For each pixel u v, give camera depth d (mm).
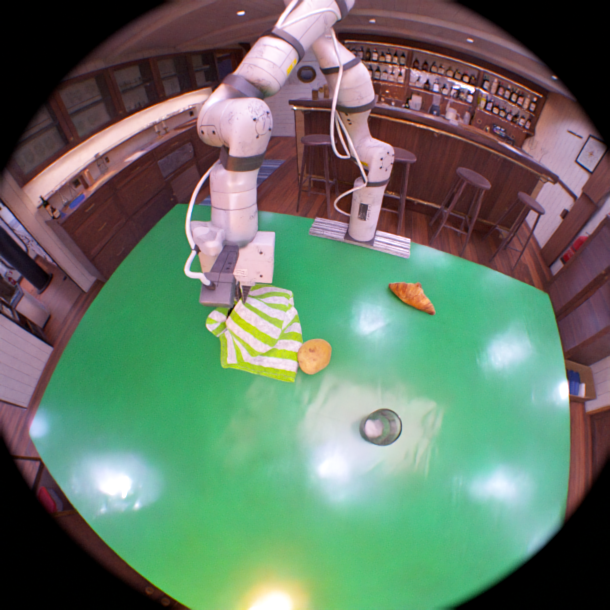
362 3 767
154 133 1902
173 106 1924
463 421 433
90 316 617
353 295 643
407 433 435
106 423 419
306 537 311
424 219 2198
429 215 2238
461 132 1256
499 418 420
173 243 802
